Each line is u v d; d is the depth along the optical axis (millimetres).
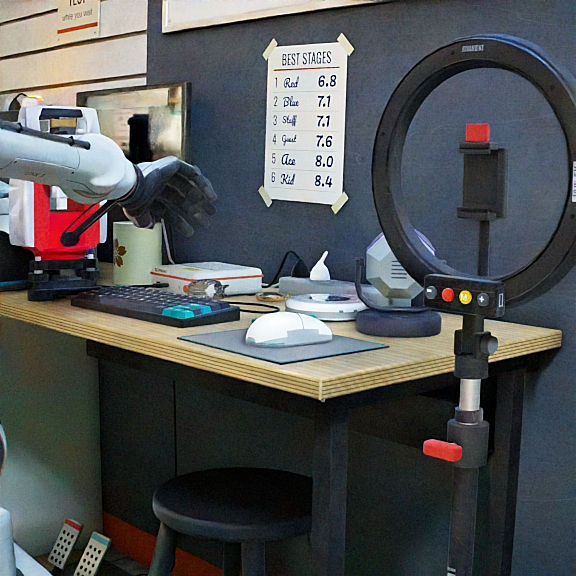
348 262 1791
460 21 1563
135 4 2216
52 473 2373
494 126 1535
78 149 1324
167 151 1939
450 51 900
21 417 2300
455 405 1512
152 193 1539
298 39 1838
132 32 2237
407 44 1648
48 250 1689
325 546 1209
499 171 893
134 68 2235
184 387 2186
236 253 2018
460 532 936
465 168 920
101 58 2334
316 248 1849
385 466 1764
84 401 2418
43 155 1243
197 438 2166
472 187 916
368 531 1807
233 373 1233
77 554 2379
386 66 1687
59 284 1713
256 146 1948
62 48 2489
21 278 1820
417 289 1420
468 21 1552
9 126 1176
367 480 1799
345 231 1791
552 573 1515
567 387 1475
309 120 1828
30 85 2598
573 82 819
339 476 1205
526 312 1521
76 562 2200
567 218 826
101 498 2481
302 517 1484
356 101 1745
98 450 2461
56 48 2511
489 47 867
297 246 1885
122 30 2261
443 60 907
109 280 2008
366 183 1744
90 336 1474
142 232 1915
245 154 1974
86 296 1631
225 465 2102
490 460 1592
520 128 1500
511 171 1519
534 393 1520
